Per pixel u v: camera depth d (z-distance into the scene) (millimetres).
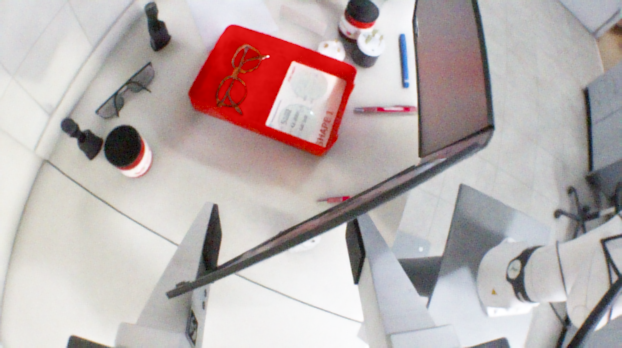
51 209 450
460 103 116
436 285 607
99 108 500
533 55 2102
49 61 384
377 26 677
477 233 655
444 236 1533
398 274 122
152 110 538
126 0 517
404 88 642
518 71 1990
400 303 110
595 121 1883
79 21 414
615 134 1599
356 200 154
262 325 475
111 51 550
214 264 140
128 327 86
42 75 380
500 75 1927
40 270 412
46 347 365
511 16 2190
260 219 523
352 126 596
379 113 614
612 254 289
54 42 375
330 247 530
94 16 448
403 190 84
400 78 647
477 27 82
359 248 135
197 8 613
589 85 2037
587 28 2625
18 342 342
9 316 354
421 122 224
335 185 560
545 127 1899
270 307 486
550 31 2309
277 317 483
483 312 606
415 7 210
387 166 587
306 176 556
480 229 659
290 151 563
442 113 151
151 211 492
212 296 474
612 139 1627
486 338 590
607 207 1880
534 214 1680
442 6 130
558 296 415
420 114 228
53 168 470
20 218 428
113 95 512
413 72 658
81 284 429
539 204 1708
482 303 612
